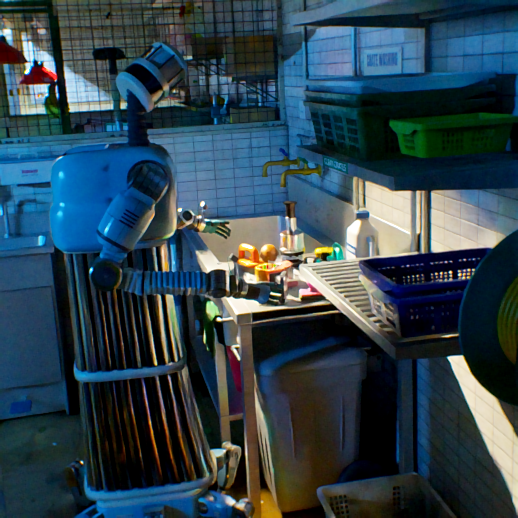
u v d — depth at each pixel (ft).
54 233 7.249
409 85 5.769
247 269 9.365
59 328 11.727
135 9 19.854
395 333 5.710
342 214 10.304
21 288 11.420
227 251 12.828
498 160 5.595
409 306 5.438
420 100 5.813
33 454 10.983
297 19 6.894
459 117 5.782
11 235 12.112
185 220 9.390
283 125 12.998
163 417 7.862
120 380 7.700
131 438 7.862
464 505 7.719
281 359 8.539
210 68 20.117
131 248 6.964
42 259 11.391
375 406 10.021
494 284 4.553
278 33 12.673
